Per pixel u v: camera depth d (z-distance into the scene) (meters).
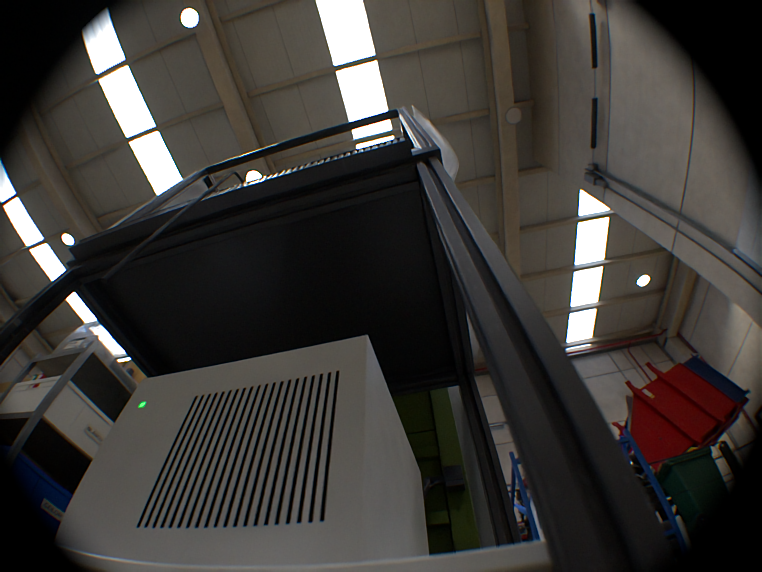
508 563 0.150
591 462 0.144
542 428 0.161
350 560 0.239
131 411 0.441
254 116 8.278
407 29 7.461
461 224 0.378
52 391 1.284
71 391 1.404
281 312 0.809
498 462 0.676
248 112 8.195
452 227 0.358
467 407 0.799
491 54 7.417
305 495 0.290
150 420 0.417
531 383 0.183
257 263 0.731
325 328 0.839
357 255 0.721
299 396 0.388
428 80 8.122
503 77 7.208
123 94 8.098
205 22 6.481
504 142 8.047
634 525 0.116
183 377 0.473
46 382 1.381
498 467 0.667
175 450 0.367
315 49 7.699
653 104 4.237
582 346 13.358
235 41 7.526
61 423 1.317
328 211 0.624
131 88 8.029
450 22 7.358
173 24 7.191
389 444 0.424
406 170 0.582
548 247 10.825
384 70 7.993
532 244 10.765
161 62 7.688
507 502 0.609
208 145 8.960
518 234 9.469
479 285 0.265
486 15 6.947
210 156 9.135
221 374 0.457
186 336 0.853
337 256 0.723
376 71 8.042
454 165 0.676
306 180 0.617
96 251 0.693
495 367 0.208
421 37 7.560
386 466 0.381
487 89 8.004
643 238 10.590
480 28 7.204
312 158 9.231
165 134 8.737
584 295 11.982
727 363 9.368
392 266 0.737
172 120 8.327
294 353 0.453
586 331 12.983
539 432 0.160
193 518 0.294
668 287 11.303
